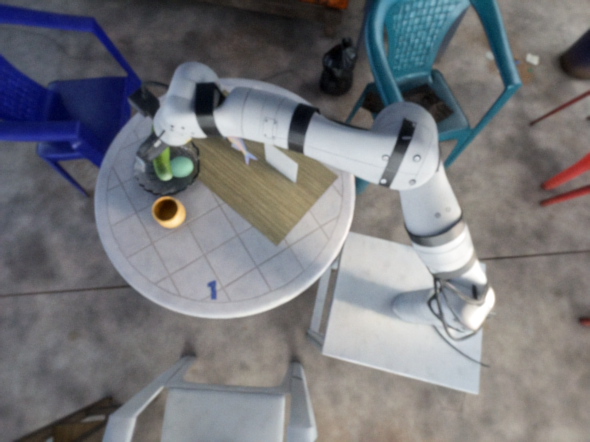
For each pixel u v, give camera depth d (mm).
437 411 1393
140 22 2004
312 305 1513
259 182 924
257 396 1013
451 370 869
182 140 568
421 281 940
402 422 1376
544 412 1403
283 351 1449
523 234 1651
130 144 953
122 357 1422
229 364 1426
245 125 415
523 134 1834
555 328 1513
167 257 853
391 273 945
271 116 402
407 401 1401
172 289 828
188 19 2023
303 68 1932
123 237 866
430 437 1362
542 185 1726
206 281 837
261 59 1944
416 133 361
